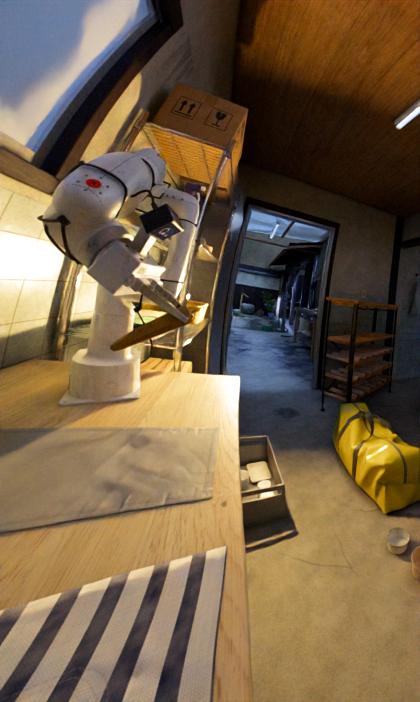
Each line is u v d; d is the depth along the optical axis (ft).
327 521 2.075
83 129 0.794
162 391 1.008
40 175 0.588
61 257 0.840
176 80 1.671
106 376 0.692
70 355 0.933
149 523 0.298
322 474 3.101
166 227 0.761
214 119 1.936
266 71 3.362
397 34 2.866
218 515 0.424
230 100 3.842
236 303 26.415
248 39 2.610
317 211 8.339
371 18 2.573
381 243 10.164
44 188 0.631
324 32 2.747
